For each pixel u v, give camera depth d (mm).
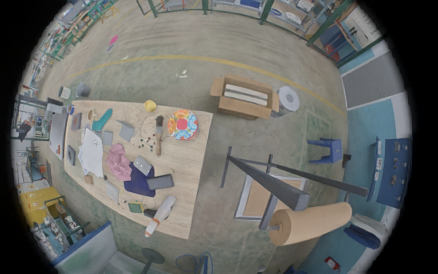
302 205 179
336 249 735
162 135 583
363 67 668
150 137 583
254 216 663
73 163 557
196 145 582
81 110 589
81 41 1472
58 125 626
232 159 993
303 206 178
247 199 662
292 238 208
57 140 620
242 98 985
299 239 209
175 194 574
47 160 1352
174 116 449
